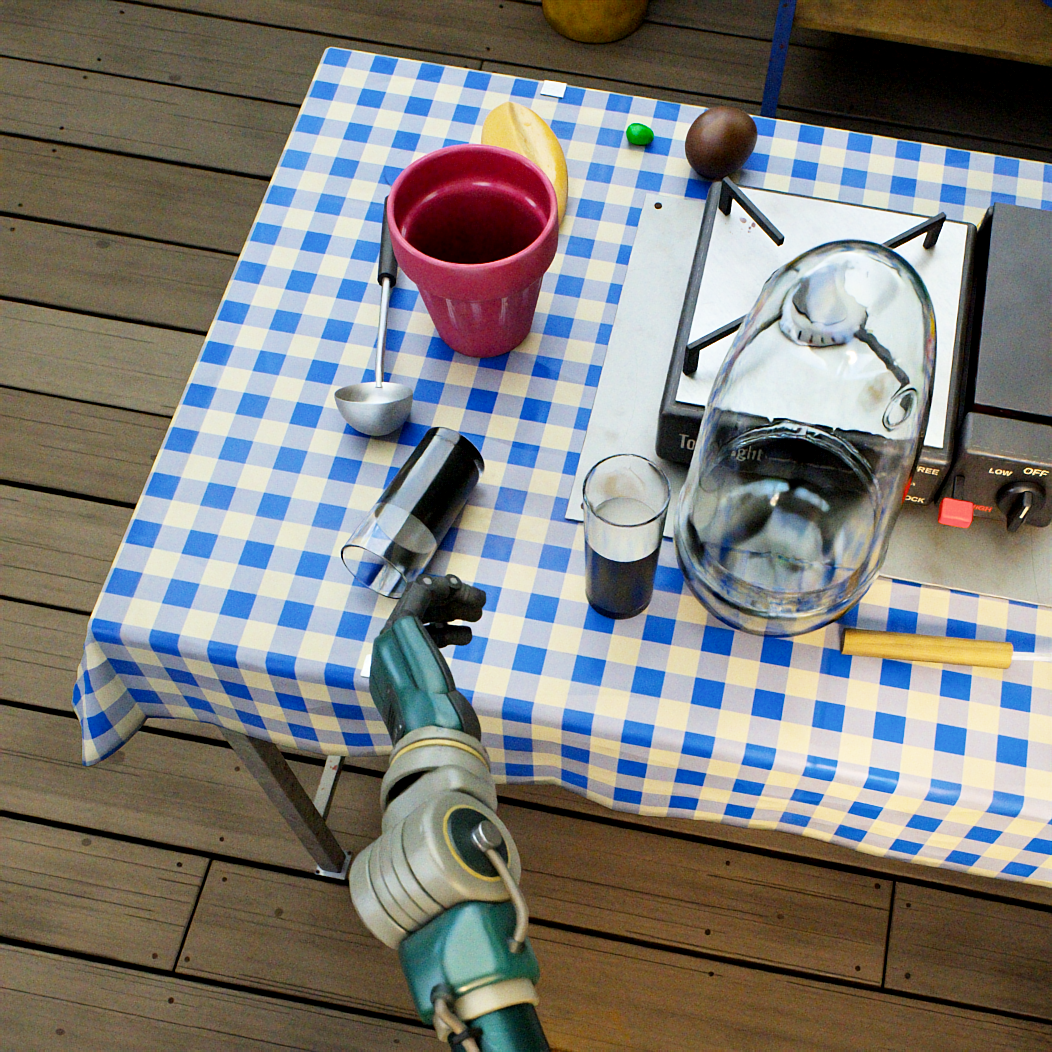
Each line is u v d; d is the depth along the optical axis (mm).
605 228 1062
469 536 938
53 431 1860
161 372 1910
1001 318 903
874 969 1569
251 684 927
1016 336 897
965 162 1102
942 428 887
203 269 1990
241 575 921
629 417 980
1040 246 931
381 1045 1518
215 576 920
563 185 1043
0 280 1972
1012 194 1088
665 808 983
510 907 569
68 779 1643
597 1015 1539
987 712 891
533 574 926
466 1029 532
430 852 548
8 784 1639
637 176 1086
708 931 1582
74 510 1806
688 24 2240
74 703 991
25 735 1667
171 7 2227
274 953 1559
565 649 902
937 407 894
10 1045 1509
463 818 571
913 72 2202
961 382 916
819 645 909
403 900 562
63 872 1594
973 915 1601
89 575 1765
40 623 1734
